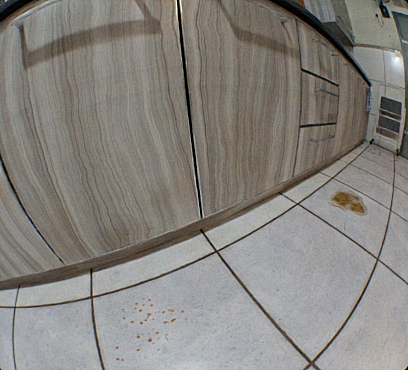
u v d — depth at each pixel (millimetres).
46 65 139
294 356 163
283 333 219
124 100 247
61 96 184
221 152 396
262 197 630
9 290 205
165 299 326
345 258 331
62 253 292
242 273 375
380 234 344
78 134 230
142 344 220
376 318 135
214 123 353
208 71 291
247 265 394
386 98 920
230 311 289
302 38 344
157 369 170
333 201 565
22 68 108
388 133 1102
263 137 442
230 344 221
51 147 210
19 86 122
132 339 227
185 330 256
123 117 260
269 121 427
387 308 134
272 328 235
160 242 479
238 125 385
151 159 322
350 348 115
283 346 191
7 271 192
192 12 210
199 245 475
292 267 361
